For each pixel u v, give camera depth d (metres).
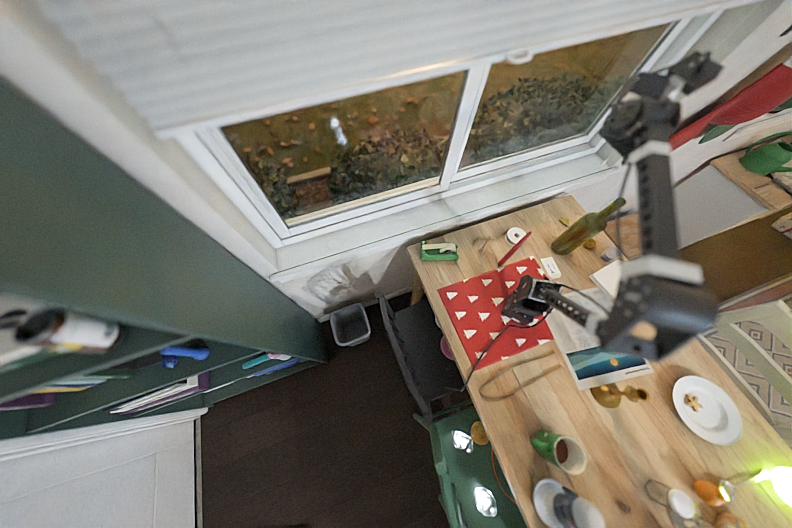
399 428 1.374
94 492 0.893
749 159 1.385
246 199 0.713
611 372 0.800
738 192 1.400
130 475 1.020
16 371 0.480
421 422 1.147
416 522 1.208
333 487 1.271
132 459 1.037
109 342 0.476
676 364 0.808
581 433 0.733
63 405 0.727
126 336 0.505
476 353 0.833
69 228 0.316
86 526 0.845
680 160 1.322
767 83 0.824
